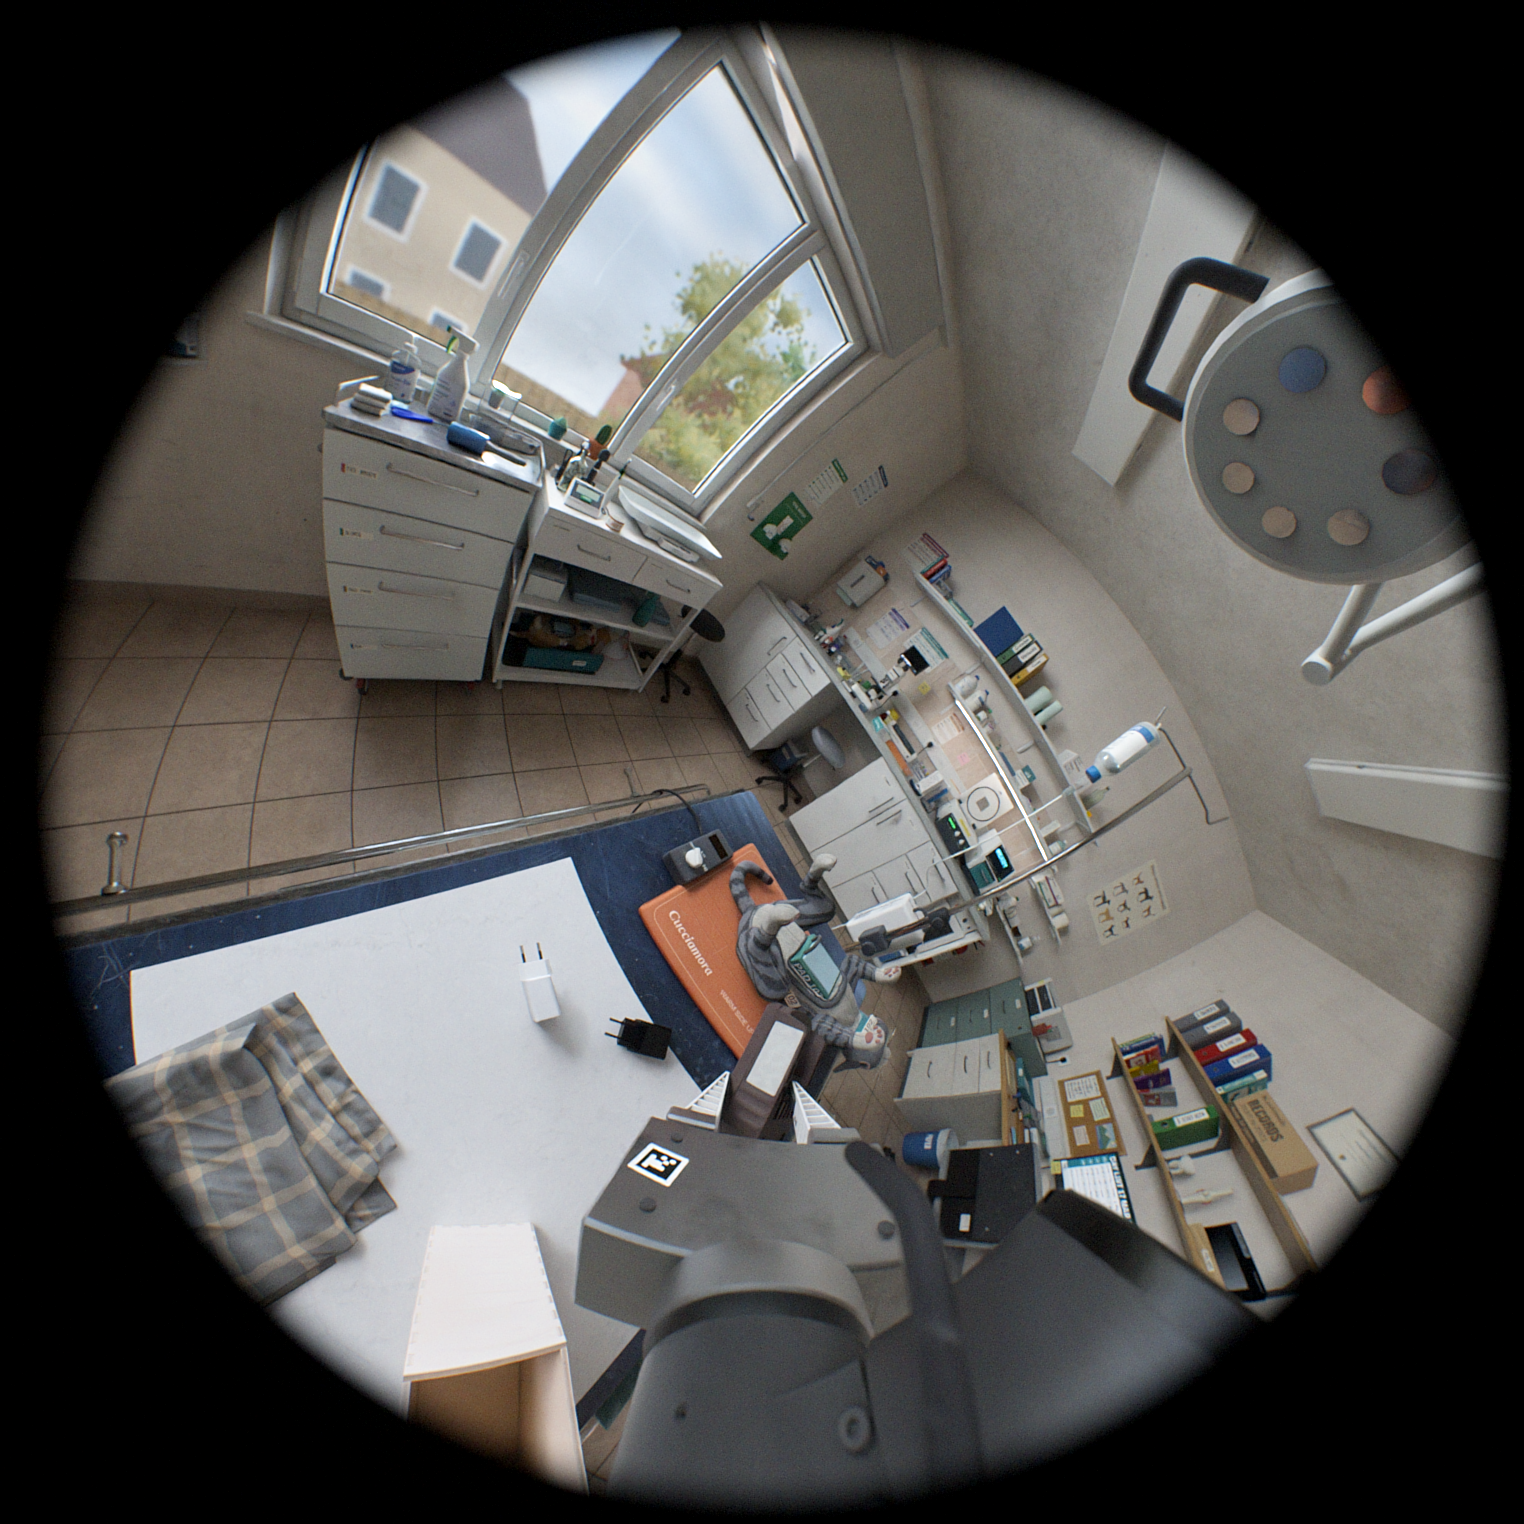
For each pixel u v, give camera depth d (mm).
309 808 326
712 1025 344
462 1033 151
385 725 593
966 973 1928
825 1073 405
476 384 338
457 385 253
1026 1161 453
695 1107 110
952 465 1488
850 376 798
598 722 1420
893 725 2006
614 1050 246
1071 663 1421
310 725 370
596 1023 254
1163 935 1043
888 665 2140
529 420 543
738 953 402
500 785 890
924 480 1579
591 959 298
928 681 1995
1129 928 1211
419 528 365
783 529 1616
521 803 928
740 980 416
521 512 525
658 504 1091
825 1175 63
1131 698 1202
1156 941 1071
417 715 706
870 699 1871
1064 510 1063
